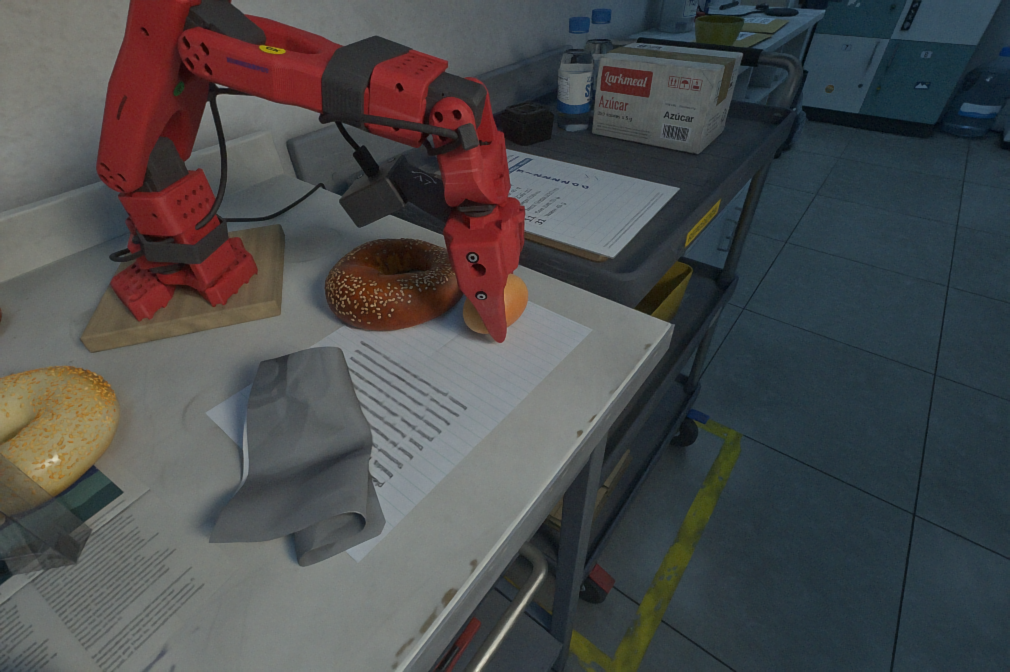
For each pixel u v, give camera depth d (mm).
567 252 554
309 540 250
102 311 401
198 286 380
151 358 381
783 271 2021
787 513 1219
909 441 1371
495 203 295
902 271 1998
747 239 2222
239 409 338
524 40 979
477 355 372
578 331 390
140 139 288
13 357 386
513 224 304
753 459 1340
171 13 244
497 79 928
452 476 293
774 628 1026
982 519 1193
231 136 612
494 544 261
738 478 1297
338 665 221
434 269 405
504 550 264
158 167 327
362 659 222
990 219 2298
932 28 2782
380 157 781
